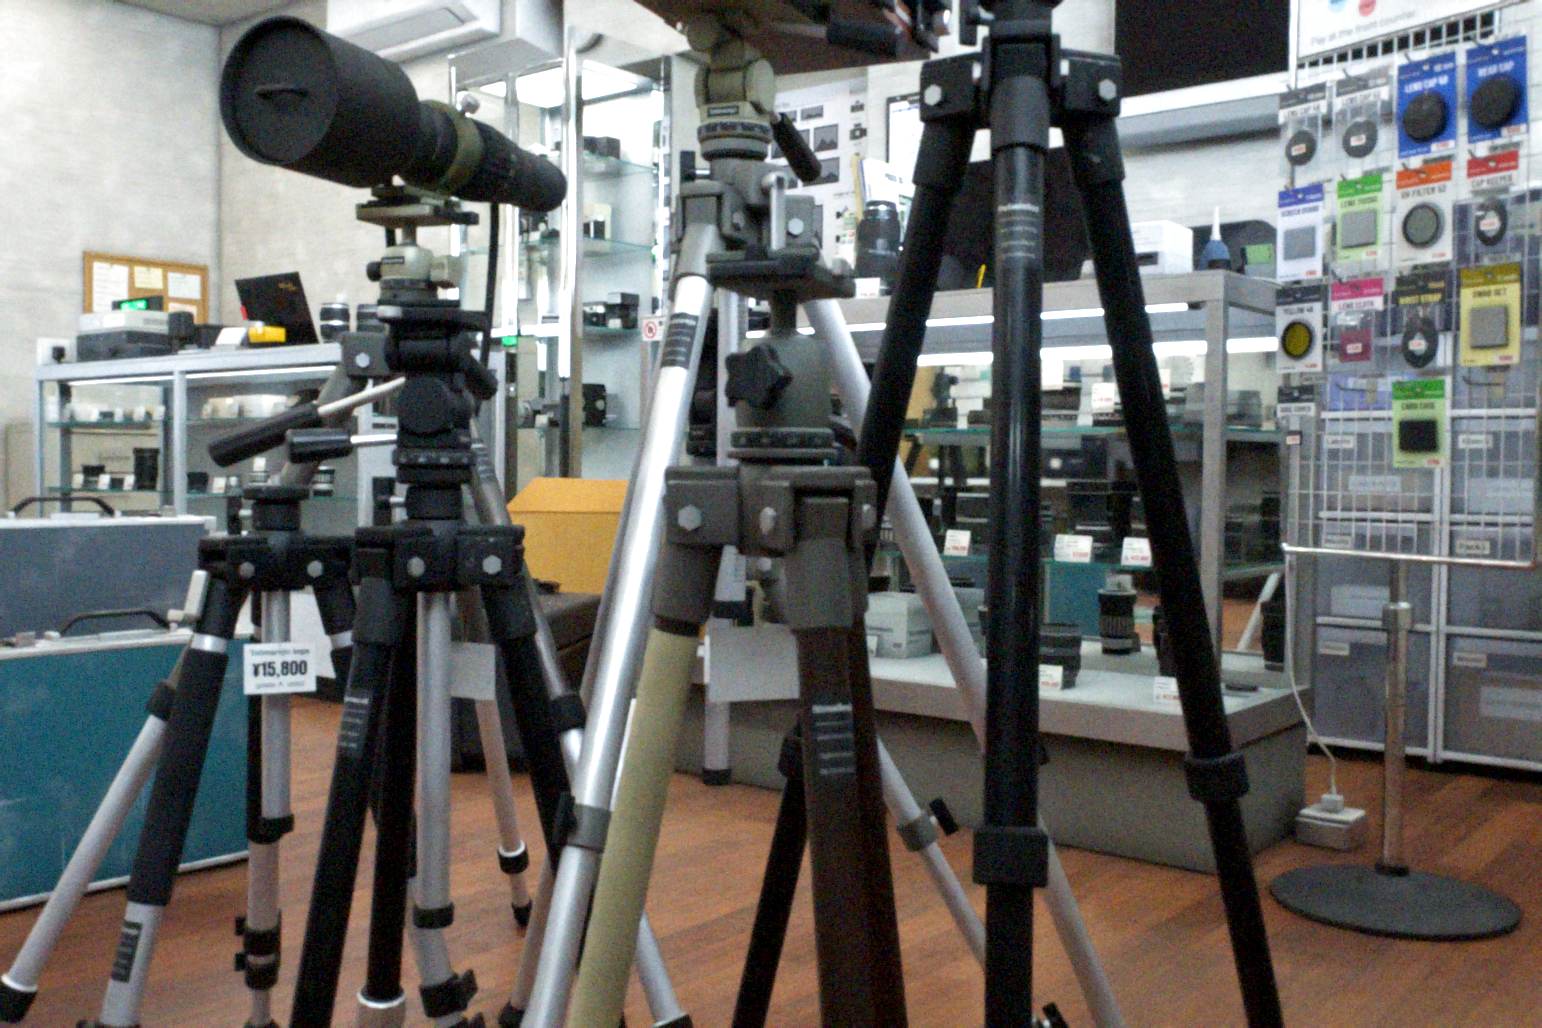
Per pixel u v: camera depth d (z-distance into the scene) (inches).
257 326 159.29
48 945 54.39
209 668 50.19
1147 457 41.39
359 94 51.78
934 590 50.36
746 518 32.38
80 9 238.13
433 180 59.97
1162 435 41.26
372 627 42.24
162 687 55.56
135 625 96.61
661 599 33.13
